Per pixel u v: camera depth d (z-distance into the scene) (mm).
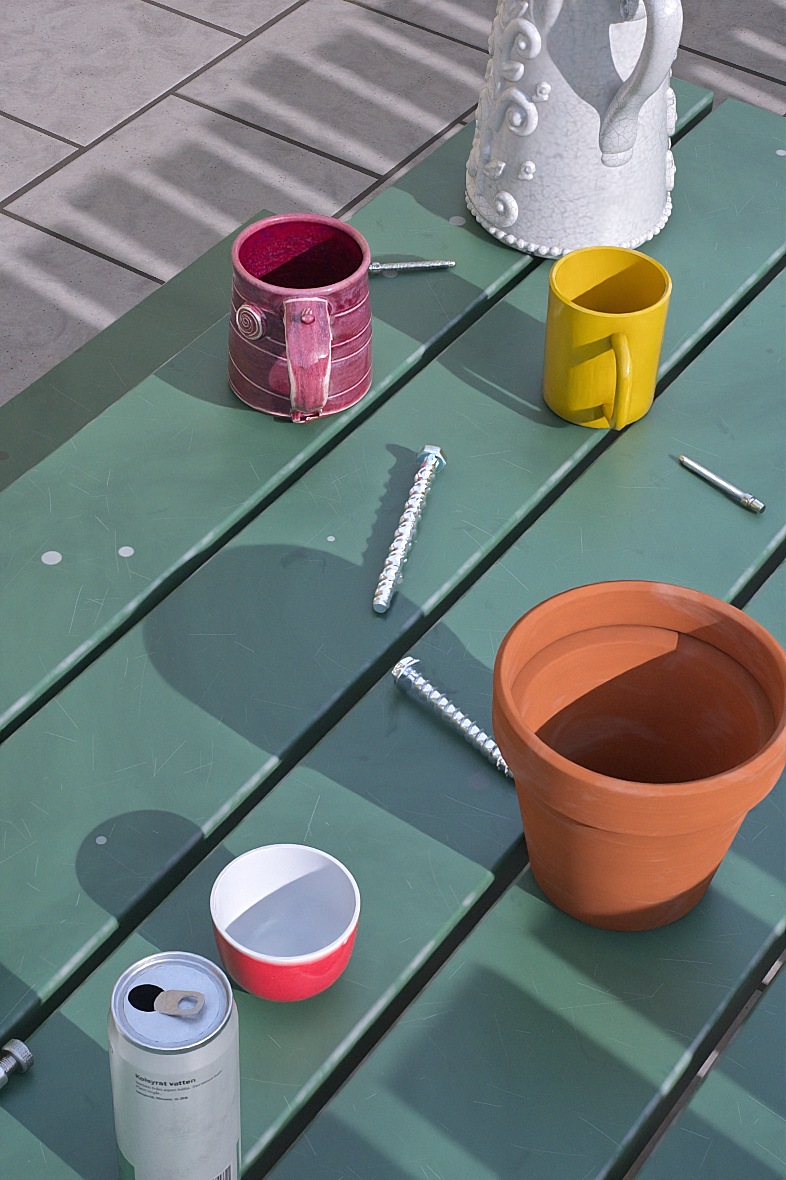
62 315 2840
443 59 3312
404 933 1243
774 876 1281
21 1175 1128
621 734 1288
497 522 1489
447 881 1270
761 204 1766
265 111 3197
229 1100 1054
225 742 1341
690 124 1867
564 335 1521
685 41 3372
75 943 1231
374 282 1677
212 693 1369
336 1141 1147
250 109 3199
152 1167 1067
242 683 1376
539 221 1684
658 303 1505
